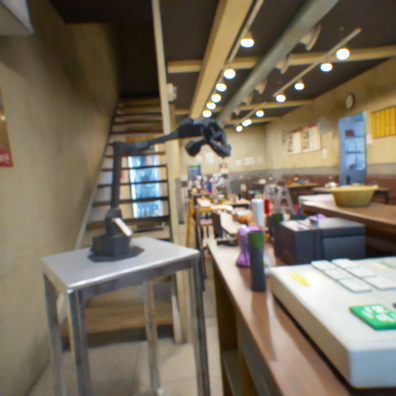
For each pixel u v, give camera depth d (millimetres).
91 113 3965
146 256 1206
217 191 7215
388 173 5529
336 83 6619
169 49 4085
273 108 8825
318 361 479
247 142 12213
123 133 4916
